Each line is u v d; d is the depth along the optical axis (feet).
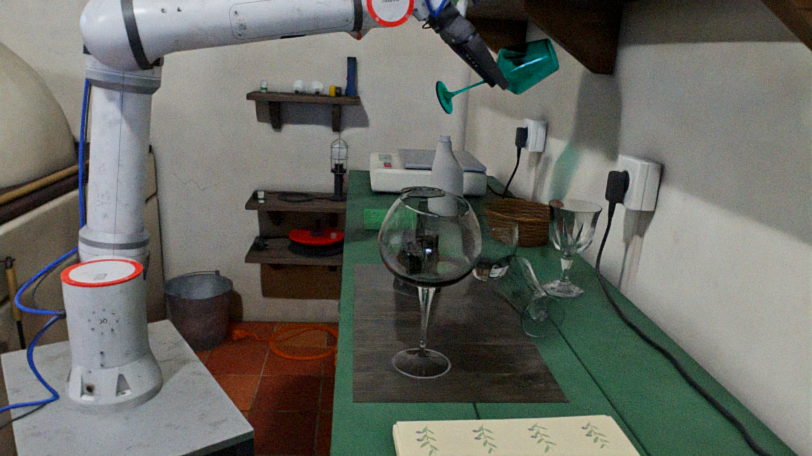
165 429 2.868
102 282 2.831
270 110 7.920
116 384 2.956
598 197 3.888
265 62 8.127
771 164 2.261
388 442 1.958
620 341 2.782
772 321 2.229
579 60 3.694
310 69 8.203
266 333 8.927
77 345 2.903
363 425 2.040
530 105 5.451
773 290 2.230
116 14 2.587
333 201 8.246
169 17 2.629
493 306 3.091
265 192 8.447
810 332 2.038
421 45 8.228
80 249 3.244
